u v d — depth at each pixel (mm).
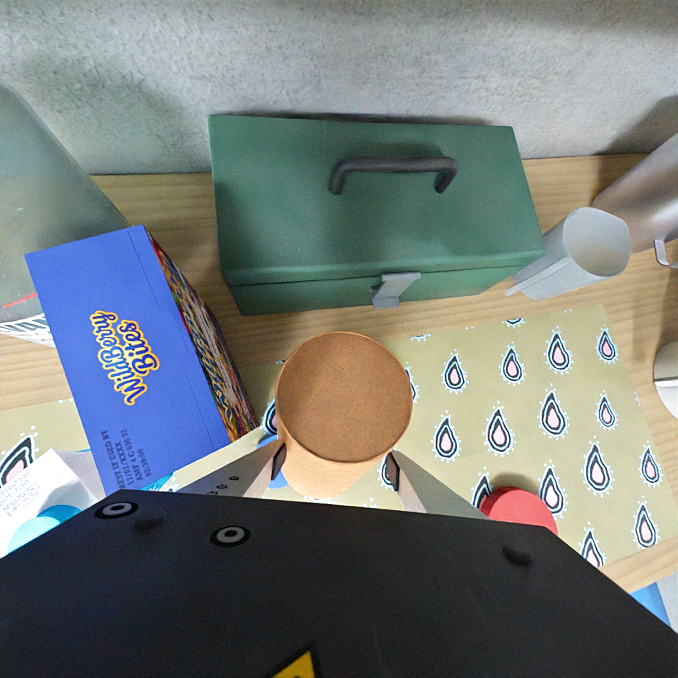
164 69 305
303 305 387
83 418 171
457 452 410
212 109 351
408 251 314
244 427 250
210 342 260
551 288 497
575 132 512
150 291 191
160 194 412
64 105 319
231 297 400
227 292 400
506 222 345
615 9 334
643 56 398
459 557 73
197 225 412
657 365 493
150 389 179
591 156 576
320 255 295
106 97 319
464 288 422
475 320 459
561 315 488
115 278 189
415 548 75
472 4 304
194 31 281
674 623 837
